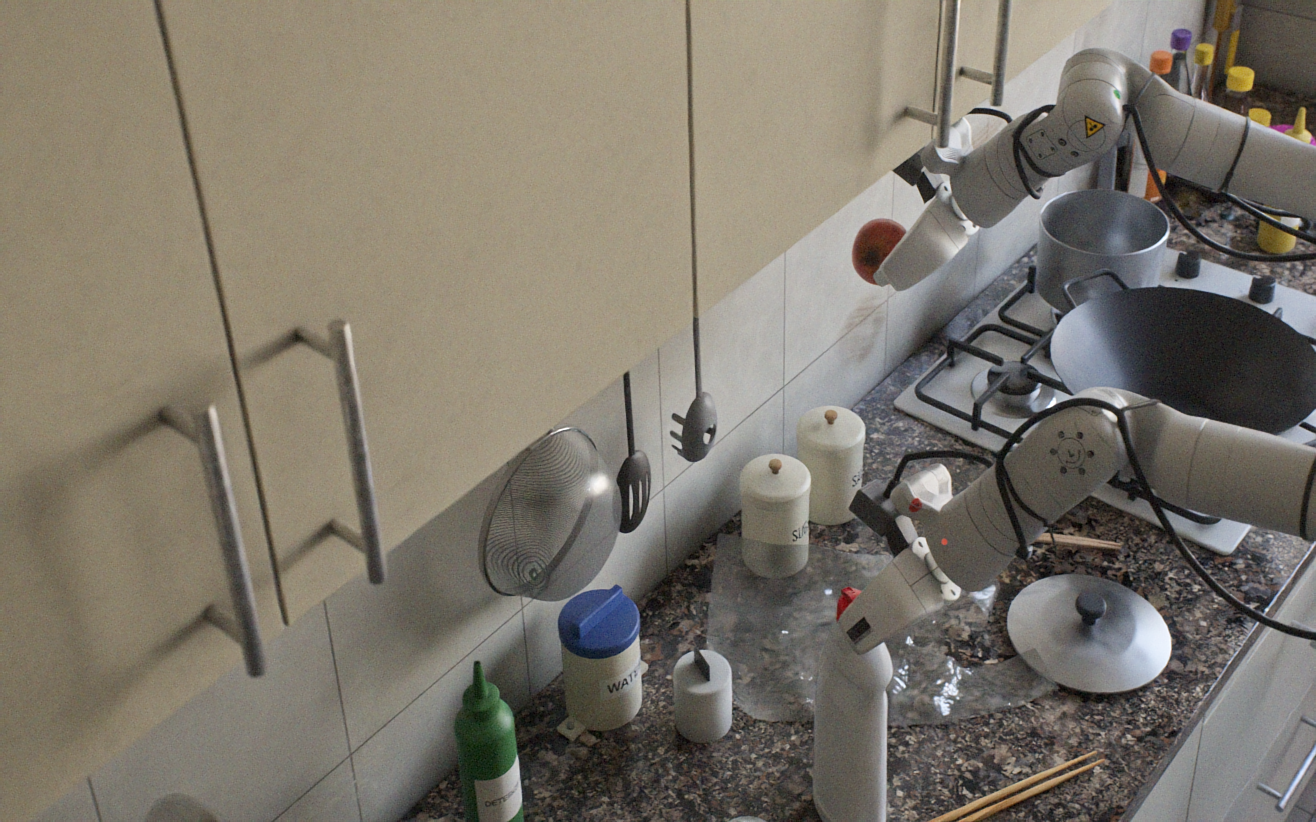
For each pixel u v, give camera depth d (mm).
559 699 1839
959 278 2401
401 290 992
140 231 831
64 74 773
